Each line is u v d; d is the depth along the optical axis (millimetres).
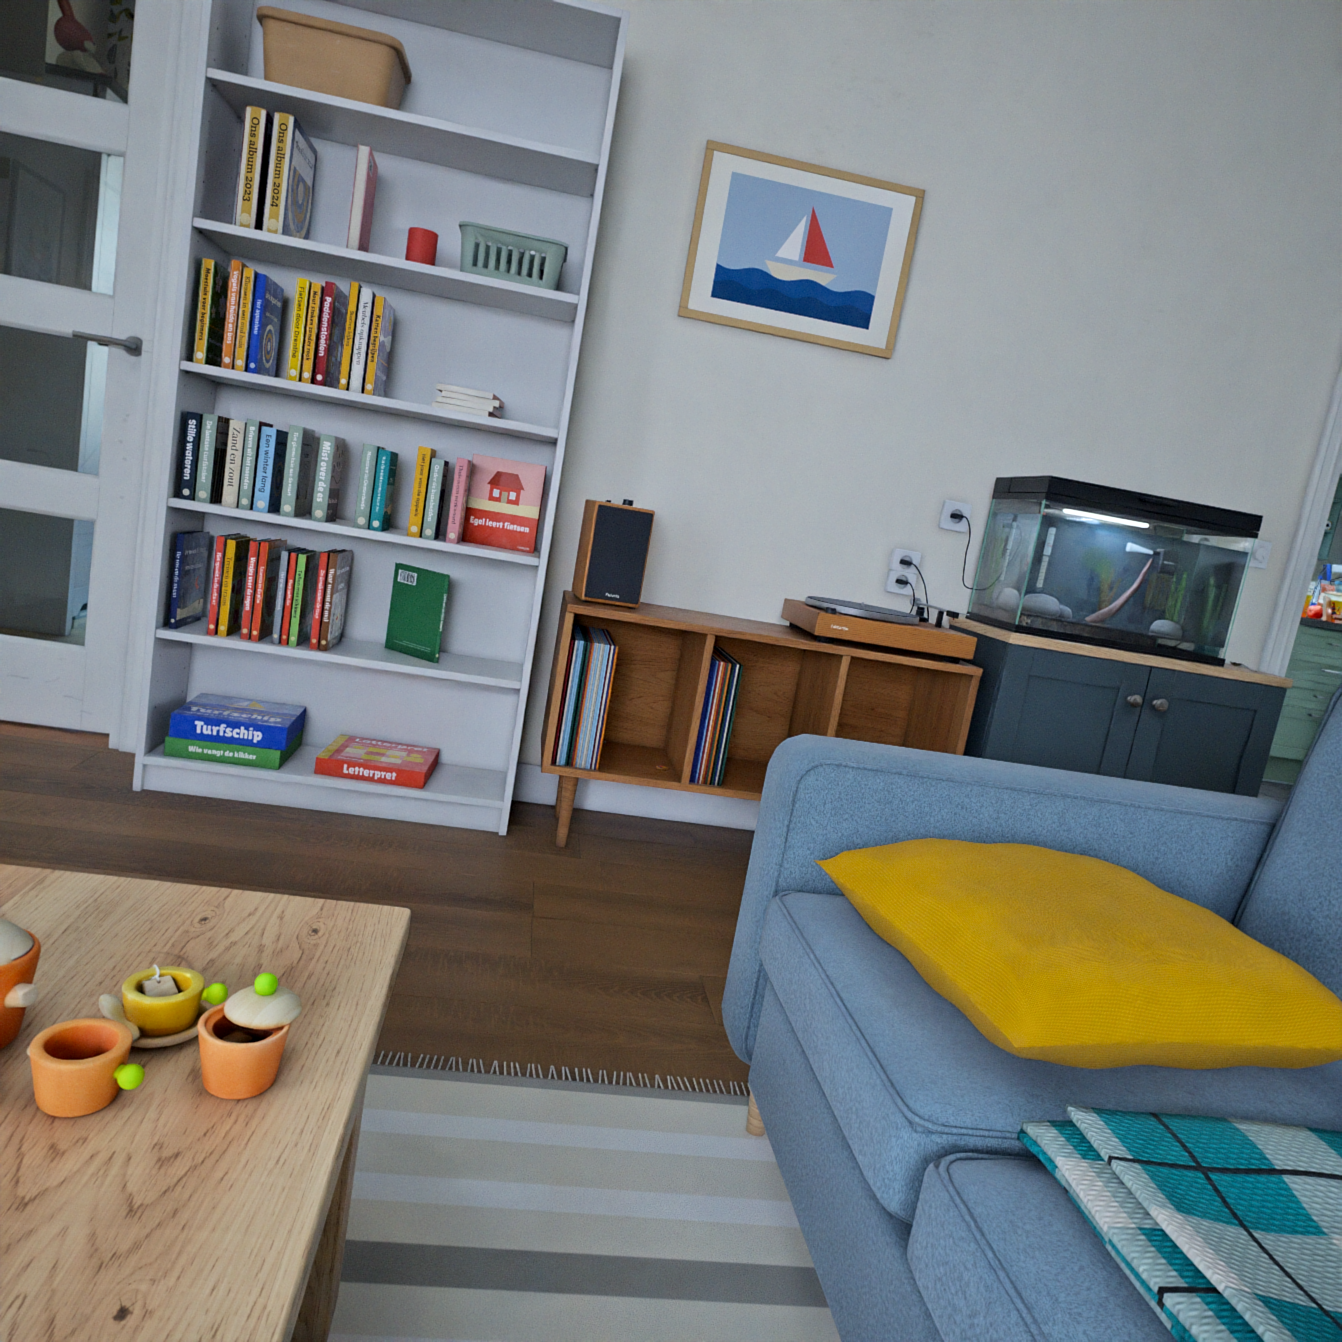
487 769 2803
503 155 2356
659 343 2692
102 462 2674
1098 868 1143
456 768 2761
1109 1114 780
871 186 2663
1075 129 2726
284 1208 576
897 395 2796
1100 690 2608
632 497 2756
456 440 2638
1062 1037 845
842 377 2768
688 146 2612
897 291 2722
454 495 2421
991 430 2847
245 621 2419
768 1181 1359
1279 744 5422
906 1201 816
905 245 2705
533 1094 1464
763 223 2650
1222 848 1385
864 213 2676
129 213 2577
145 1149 604
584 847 2568
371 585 2677
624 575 2476
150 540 2609
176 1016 704
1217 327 2874
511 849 2464
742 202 2634
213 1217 560
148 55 2519
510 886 2233
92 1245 527
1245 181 2809
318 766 2497
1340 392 2933
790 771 1316
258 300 2296
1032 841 1344
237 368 2311
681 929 2160
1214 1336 572
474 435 2641
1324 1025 935
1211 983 915
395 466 2492
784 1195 1336
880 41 2624
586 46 2420
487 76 2492
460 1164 1287
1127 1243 641
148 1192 570
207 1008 764
